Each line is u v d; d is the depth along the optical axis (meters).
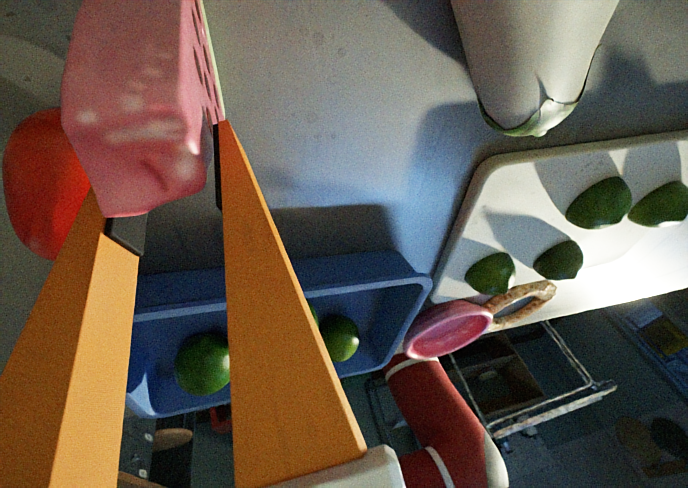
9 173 0.121
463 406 0.632
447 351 0.449
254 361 0.056
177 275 0.222
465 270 0.318
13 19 0.115
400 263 0.261
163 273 0.223
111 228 0.077
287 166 0.191
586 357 3.161
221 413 2.676
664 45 0.200
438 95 0.183
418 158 0.214
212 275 0.226
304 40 0.145
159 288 0.211
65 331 0.063
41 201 0.125
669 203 0.294
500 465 0.532
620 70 0.205
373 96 0.173
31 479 0.051
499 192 0.242
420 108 0.186
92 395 0.062
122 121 0.064
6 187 0.125
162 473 1.946
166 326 0.270
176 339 0.288
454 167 0.229
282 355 0.057
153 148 0.069
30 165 0.118
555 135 0.232
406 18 0.150
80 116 0.061
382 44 0.155
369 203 0.232
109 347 0.069
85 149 0.065
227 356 0.277
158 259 0.218
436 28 0.156
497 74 0.135
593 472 2.802
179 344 0.295
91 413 0.061
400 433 2.861
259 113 0.164
